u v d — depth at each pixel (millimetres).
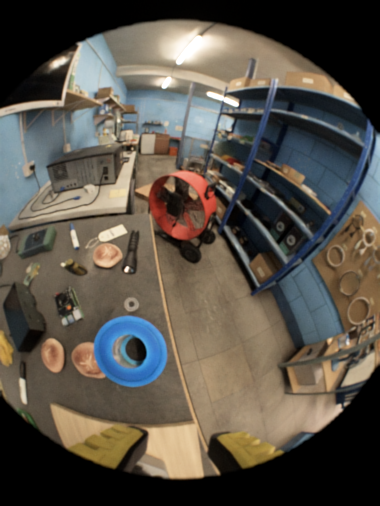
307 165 669
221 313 1060
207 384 654
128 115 3290
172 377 186
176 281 1210
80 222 415
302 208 774
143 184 2435
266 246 1336
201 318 1014
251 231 1552
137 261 331
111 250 329
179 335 901
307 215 807
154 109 3339
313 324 698
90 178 567
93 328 221
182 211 1179
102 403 115
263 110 630
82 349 164
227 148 1650
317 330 637
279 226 924
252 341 900
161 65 970
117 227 424
